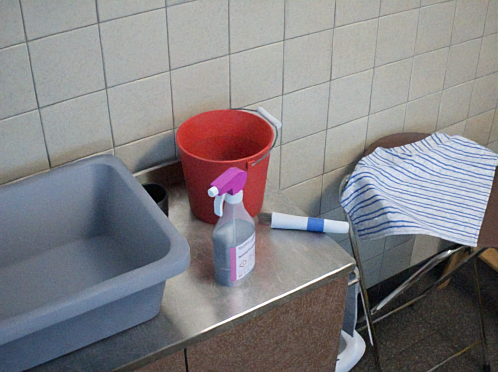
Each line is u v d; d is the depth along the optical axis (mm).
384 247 2373
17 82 1322
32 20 1270
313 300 1418
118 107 1486
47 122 1407
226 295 1341
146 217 1291
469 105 2210
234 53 1582
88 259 1418
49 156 1454
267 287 1359
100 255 1428
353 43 1769
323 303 1445
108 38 1383
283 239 1478
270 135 1488
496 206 1762
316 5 1634
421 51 1933
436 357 2311
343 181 1875
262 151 1416
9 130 1367
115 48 1404
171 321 1284
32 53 1307
